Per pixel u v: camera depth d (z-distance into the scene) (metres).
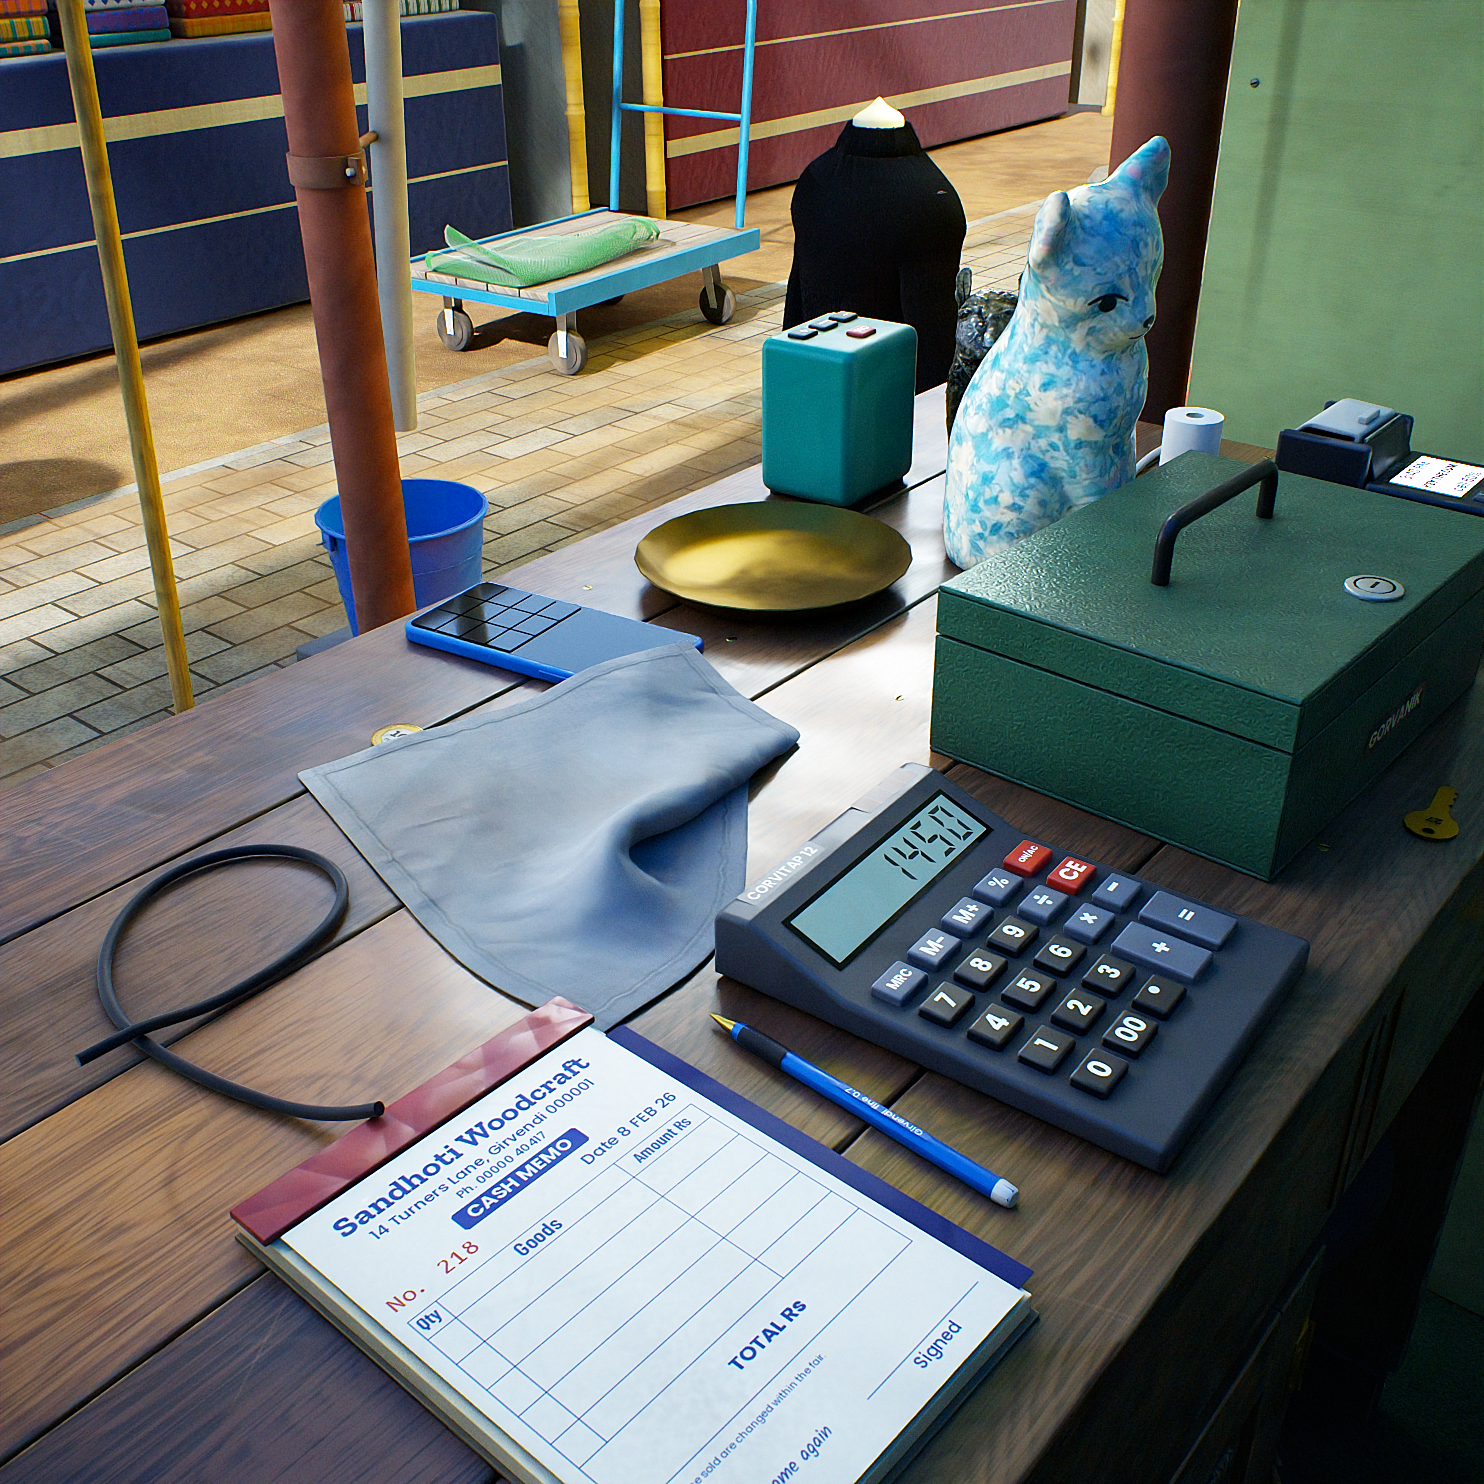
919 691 0.841
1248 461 1.146
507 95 5.502
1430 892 0.677
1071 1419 0.456
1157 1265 0.502
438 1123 0.543
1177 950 0.613
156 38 4.430
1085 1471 0.548
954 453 0.962
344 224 2.011
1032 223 5.919
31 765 2.485
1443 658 0.780
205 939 0.656
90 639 2.879
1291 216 1.242
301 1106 0.559
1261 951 0.620
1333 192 1.215
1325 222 1.228
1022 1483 0.438
